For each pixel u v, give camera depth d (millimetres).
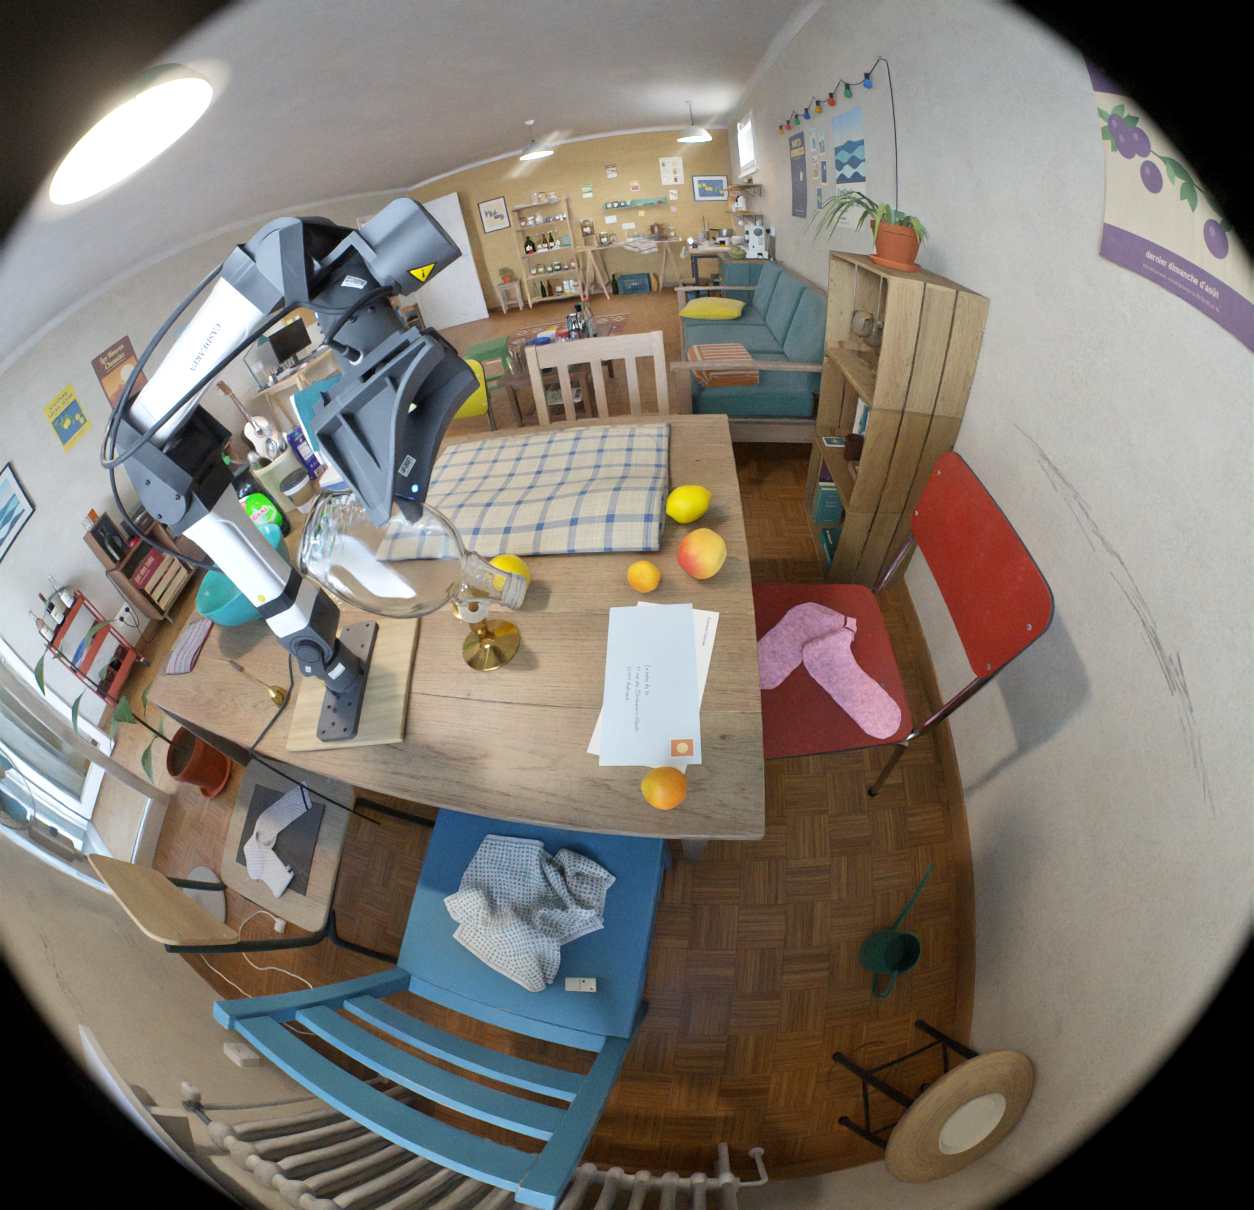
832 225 1475
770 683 807
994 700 816
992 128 287
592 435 905
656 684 513
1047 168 230
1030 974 380
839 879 891
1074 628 544
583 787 444
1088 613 503
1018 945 465
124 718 767
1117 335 295
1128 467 362
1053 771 552
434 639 605
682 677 514
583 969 525
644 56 1271
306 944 508
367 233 203
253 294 187
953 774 947
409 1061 272
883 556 1339
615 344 1174
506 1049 684
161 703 588
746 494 1901
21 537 770
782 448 2120
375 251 212
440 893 620
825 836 975
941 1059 452
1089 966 236
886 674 782
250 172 1134
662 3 601
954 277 748
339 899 962
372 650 591
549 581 648
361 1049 258
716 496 727
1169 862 173
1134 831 282
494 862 647
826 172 1297
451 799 447
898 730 703
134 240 766
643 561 590
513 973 522
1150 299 179
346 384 229
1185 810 180
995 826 711
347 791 759
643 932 558
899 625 1352
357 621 652
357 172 2376
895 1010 610
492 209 4441
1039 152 217
